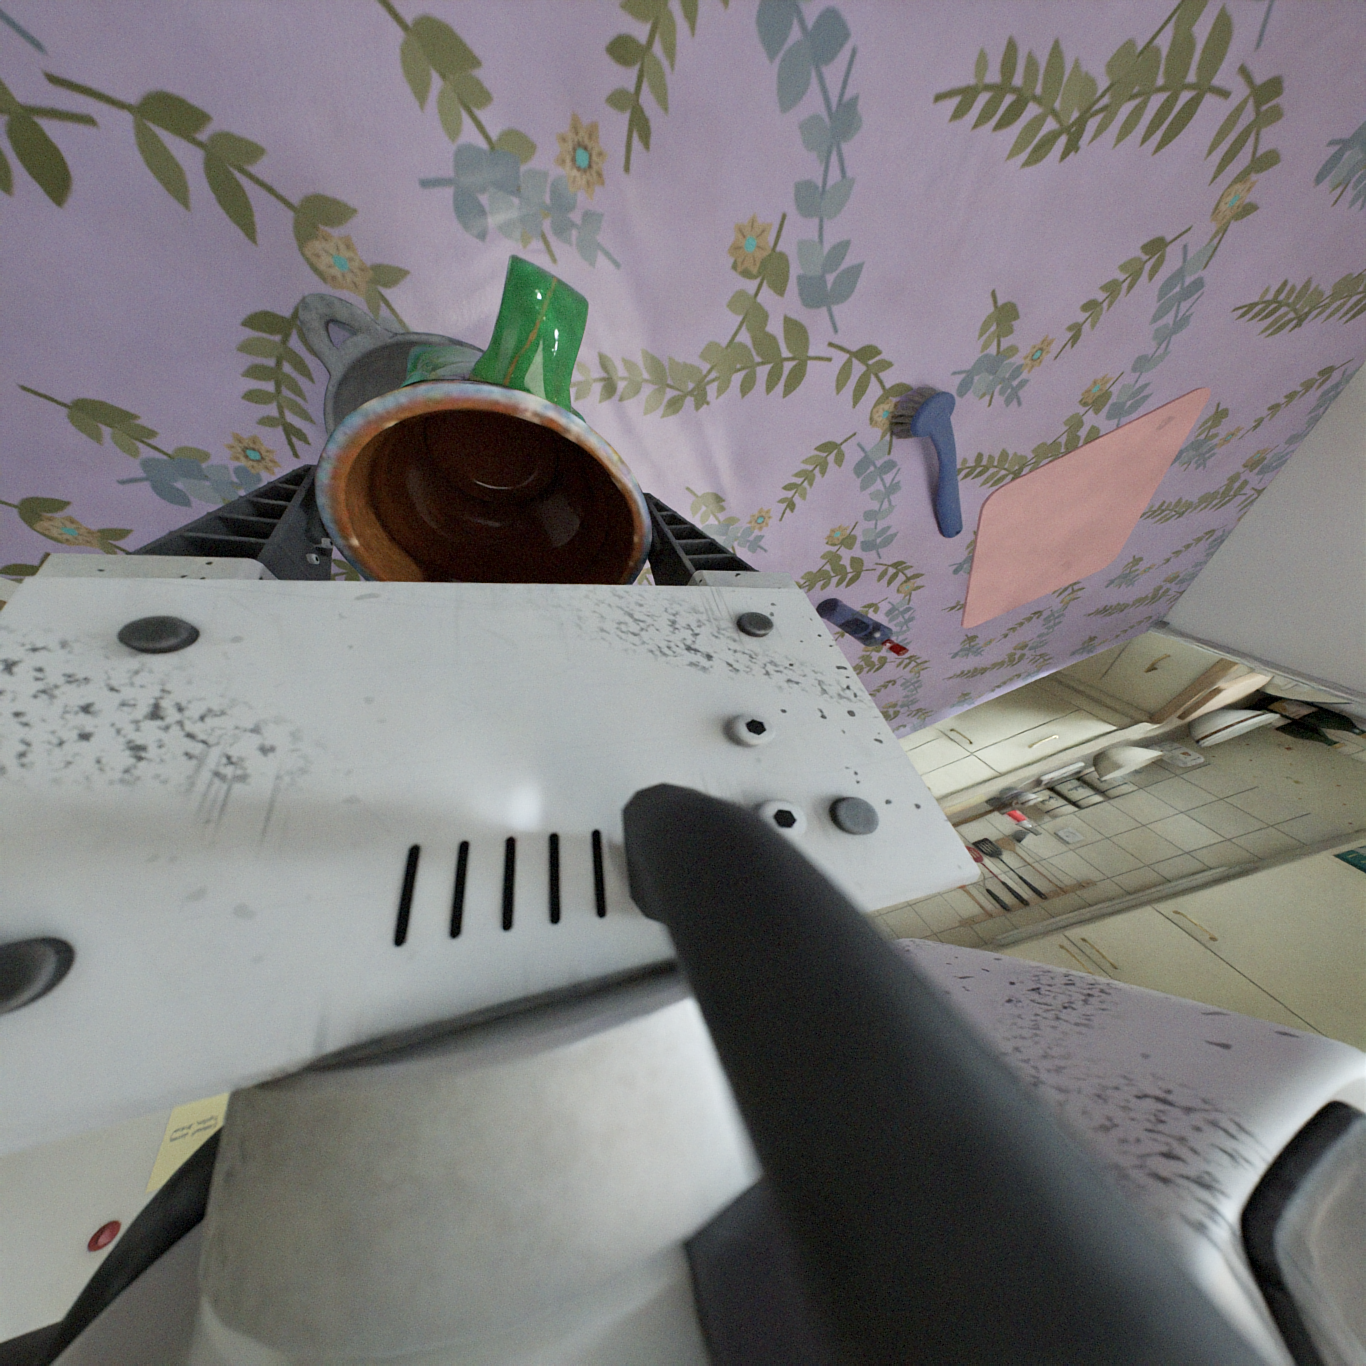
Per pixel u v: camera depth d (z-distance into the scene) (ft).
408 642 0.171
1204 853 5.156
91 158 0.627
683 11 0.661
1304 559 2.243
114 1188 1.907
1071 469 1.661
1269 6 0.826
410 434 0.474
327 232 0.737
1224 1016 0.167
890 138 0.829
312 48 0.606
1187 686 4.102
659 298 0.927
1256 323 1.378
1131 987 0.199
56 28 0.551
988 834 6.283
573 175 0.760
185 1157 2.098
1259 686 4.141
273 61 0.606
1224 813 5.282
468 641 0.177
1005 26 0.758
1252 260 1.211
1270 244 1.189
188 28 0.573
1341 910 3.900
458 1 0.607
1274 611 2.540
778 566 1.667
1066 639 2.986
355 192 0.712
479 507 0.665
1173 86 0.879
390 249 0.771
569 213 0.795
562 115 0.707
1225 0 0.804
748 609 0.230
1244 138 0.981
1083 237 1.052
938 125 0.833
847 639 2.221
